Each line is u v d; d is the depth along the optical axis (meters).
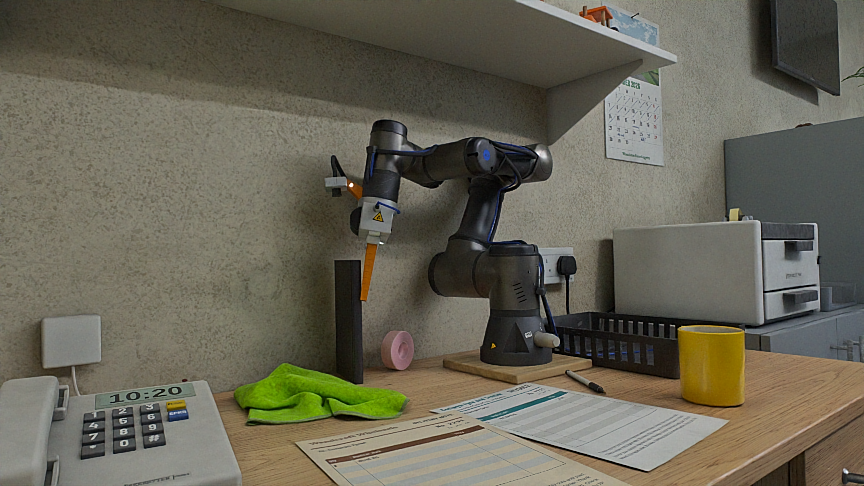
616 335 0.951
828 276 1.729
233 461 0.495
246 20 0.915
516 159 1.020
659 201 1.699
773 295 1.228
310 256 0.974
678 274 1.327
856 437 0.800
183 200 0.846
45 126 0.741
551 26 1.000
